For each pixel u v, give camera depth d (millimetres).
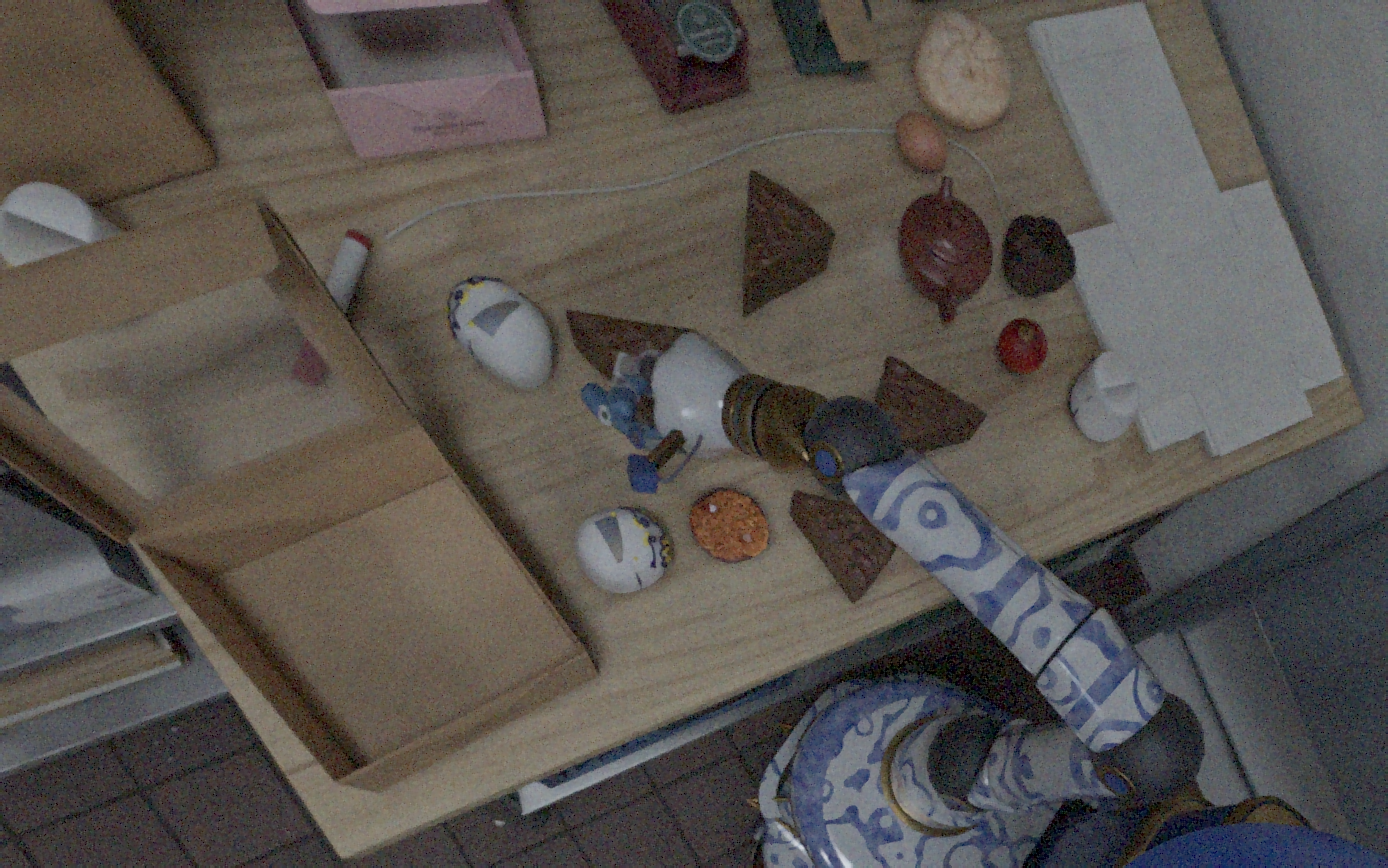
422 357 804
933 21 947
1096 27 1036
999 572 698
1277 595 1760
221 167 751
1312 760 1921
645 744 1445
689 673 888
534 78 778
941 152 947
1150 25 1064
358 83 783
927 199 918
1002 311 1010
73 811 1382
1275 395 1131
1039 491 1027
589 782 1445
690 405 711
